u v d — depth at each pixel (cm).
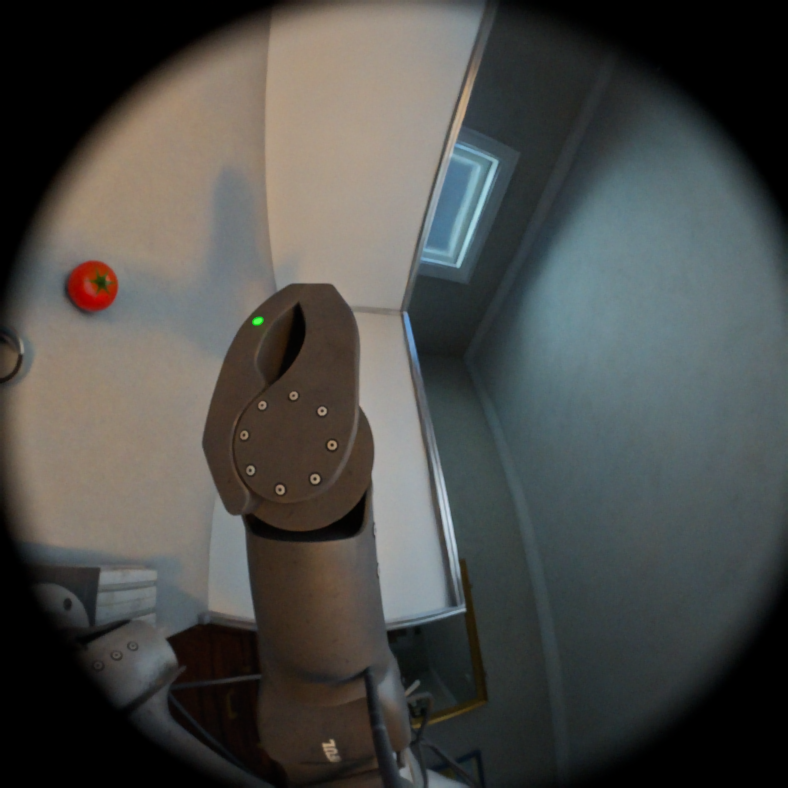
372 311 86.0
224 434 5.9
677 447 42.9
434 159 39.3
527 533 118.7
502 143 60.4
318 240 57.6
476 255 125.8
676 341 42.4
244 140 19.2
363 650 5.1
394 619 30.1
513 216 101.4
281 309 8.8
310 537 6.8
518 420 145.9
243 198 30.1
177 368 25.1
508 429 156.9
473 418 172.0
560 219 85.2
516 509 130.6
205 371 34.0
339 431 7.1
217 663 22.2
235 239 34.0
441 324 179.2
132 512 12.9
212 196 20.5
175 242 17.2
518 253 123.8
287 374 7.3
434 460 52.3
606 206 54.6
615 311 68.6
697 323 32.8
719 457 26.3
